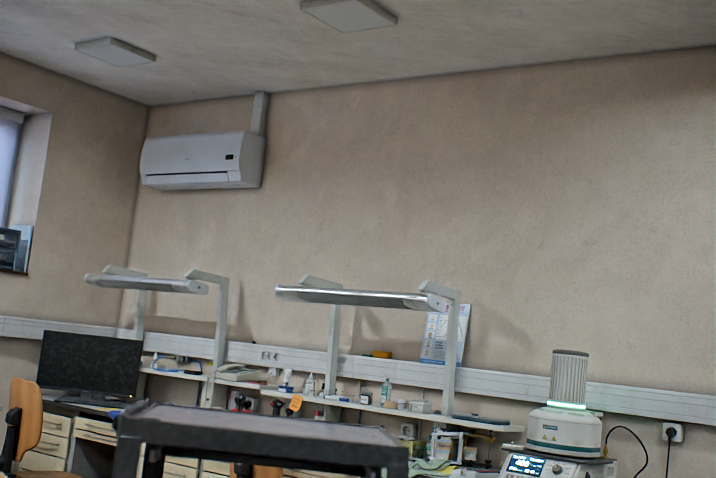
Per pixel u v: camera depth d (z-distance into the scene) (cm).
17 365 524.6
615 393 379.5
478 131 446.9
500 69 445.3
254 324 512.9
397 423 446.8
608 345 390.8
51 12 437.2
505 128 438.2
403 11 386.4
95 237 566.2
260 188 527.5
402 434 438.9
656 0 347.1
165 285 495.1
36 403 432.9
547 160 422.2
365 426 267.1
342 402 440.5
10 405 452.9
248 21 419.4
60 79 544.5
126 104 583.7
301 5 387.7
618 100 406.5
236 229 533.5
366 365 456.1
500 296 425.0
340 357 466.3
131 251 585.8
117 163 578.8
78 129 555.1
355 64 464.3
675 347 374.1
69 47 489.7
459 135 453.0
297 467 240.7
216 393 504.9
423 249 454.5
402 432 439.0
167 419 220.2
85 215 560.1
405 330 452.9
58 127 543.9
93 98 563.5
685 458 364.7
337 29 406.3
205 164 528.6
